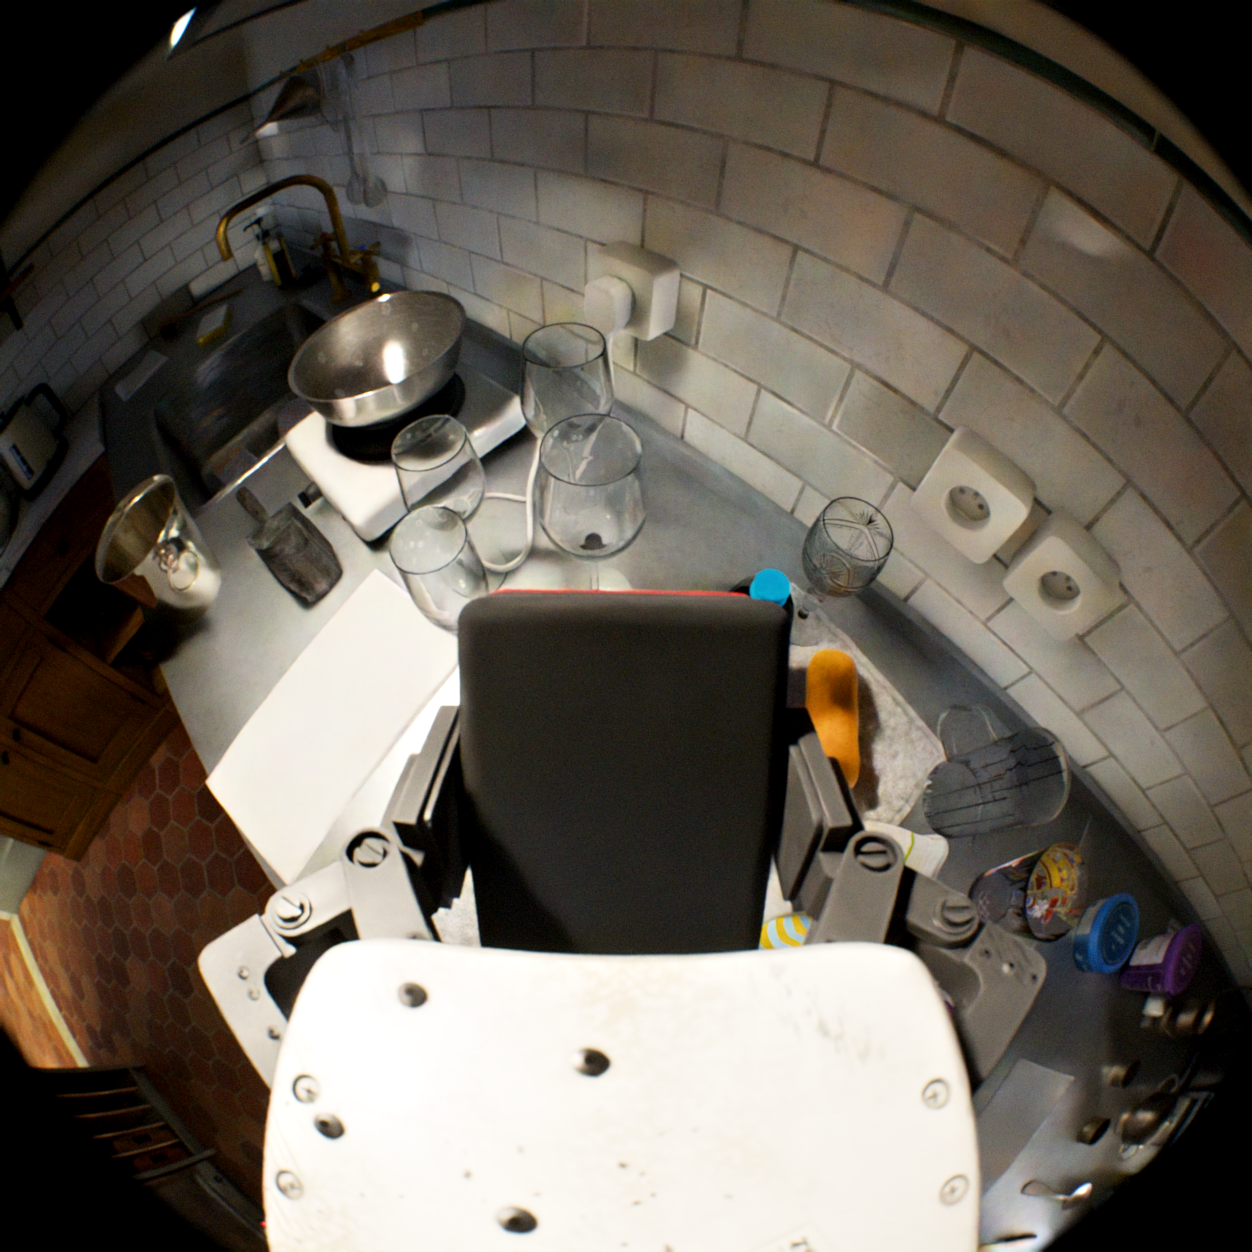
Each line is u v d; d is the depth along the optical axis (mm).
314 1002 53
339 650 485
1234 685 221
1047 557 311
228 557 531
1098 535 293
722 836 114
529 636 108
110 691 980
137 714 1111
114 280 589
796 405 448
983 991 64
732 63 217
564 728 110
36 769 746
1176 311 140
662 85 262
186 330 804
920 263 268
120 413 681
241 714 449
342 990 56
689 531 565
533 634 108
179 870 1077
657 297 420
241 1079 790
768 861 117
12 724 632
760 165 285
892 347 336
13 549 527
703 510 578
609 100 297
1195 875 318
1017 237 201
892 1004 56
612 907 113
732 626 111
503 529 557
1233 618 206
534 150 386
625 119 309
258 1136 683
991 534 342
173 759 1230
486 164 435
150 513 440
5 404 455
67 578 720
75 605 898
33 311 396
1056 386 254
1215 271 92
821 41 165
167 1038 776
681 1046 53
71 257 412
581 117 327
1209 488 186
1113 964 305
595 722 110
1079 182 136
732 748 113
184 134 441
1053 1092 266
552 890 112
